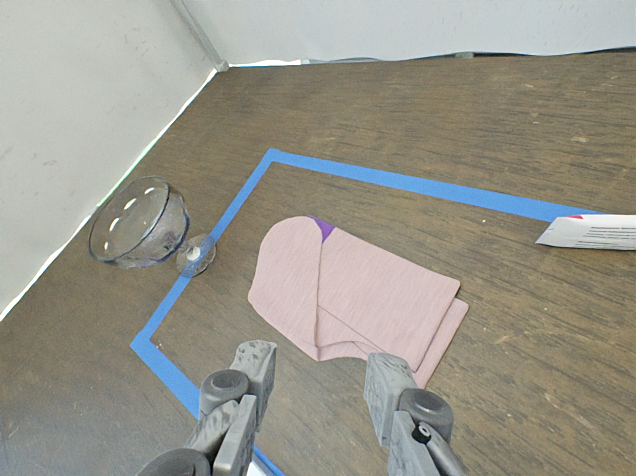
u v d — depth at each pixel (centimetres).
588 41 29.4
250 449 6.6
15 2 38.2
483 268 23.6
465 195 27.3
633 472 15.7
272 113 47.0
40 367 37.8
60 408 33.1
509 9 30.9
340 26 42.6
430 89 36.1
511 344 20.5
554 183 24.8
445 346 21.3
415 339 21.5
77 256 47.8
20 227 45.6
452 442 19.1
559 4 28.0
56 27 42.0
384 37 39.7
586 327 19.4
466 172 28.5
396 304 24.0
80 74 46.1
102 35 46.1
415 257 26.2
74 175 49.5
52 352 38.3
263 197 37.8
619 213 22.0
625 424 16.7
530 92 30.3
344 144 37.0
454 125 31.9
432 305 22.3
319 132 40.1
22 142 42.9
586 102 27.4
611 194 22.8
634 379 17.4
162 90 56.5
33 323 43.1
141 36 51.0
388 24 37.9
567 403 18.0
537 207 24.4
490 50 35.3
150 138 58.2
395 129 35.0
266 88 51.8
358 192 32.3
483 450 18.4
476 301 22.6
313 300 26.6
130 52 50.1
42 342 40.1
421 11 35.0
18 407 35.7
